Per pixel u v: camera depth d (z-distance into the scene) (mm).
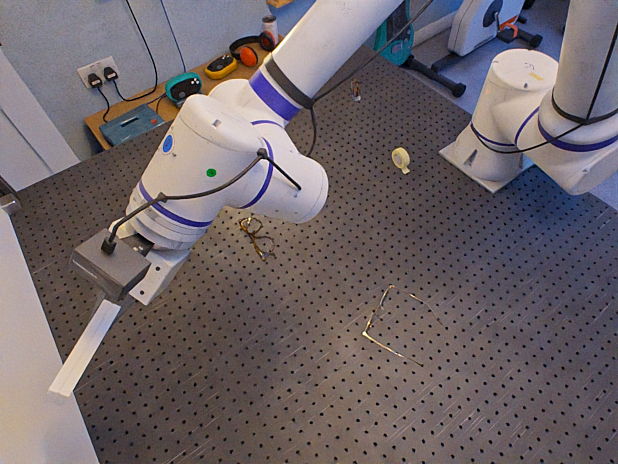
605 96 675
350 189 1120
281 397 813
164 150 447
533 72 916
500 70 924
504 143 1020
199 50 1866
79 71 1586
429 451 749
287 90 573
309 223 1059
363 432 772
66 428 719
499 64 938
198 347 879
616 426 761
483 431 765
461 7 2422
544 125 801
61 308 944
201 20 1780
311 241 1026
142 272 443
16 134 1424
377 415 788
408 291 937
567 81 689
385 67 1440
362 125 1269
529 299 914
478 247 998
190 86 1678
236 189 475
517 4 2621
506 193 1092
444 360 844
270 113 590
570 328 872
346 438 767
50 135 1487
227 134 425
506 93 921
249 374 849
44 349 825
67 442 693
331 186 1129
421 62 2770
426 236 1022
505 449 746
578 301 907
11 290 843
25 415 622
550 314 892
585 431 758
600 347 847
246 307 929
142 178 473
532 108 890
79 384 843
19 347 732
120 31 1597
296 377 835
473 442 755
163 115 1681
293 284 958
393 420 782
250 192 490
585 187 883
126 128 1565
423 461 742
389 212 1070
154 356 871
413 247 1005
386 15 552
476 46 2628
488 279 947
